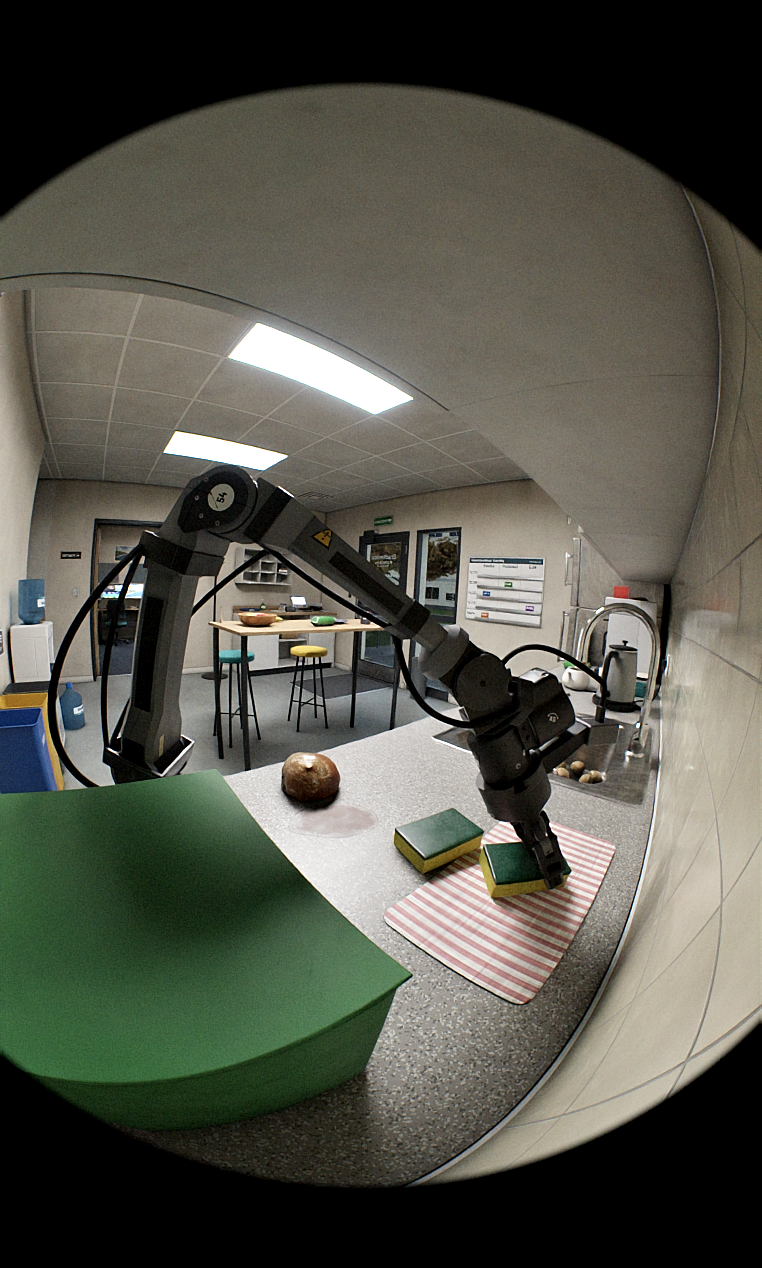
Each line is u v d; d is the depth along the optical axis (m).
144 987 0.055
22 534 1.771
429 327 0.198
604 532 0.762
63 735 1.957
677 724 0.470
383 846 0.411
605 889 0.277
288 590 5.493
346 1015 0.063
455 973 0.206
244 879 0.126
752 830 0.069
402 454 3.012
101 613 6.386
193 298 0.149
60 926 0.062
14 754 0.997
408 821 0.470
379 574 0.288
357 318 0.194
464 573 3.874
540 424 0.327
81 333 0.856
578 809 0.467
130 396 1.656
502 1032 0.127
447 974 0.206
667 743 0.548
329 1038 0.059
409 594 4.501
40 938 0.050
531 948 0.219
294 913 0.110
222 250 0.106
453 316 0.180
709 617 0.315
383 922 0.278
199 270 0.120
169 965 0.069
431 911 0.291
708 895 0.082
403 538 4.533
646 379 0.176
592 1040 0.070
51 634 1.884
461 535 3.868
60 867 0.093
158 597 0.276
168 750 0.324
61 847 0.105
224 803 0.184
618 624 1.483
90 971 0.050
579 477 0.456
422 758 0.687
